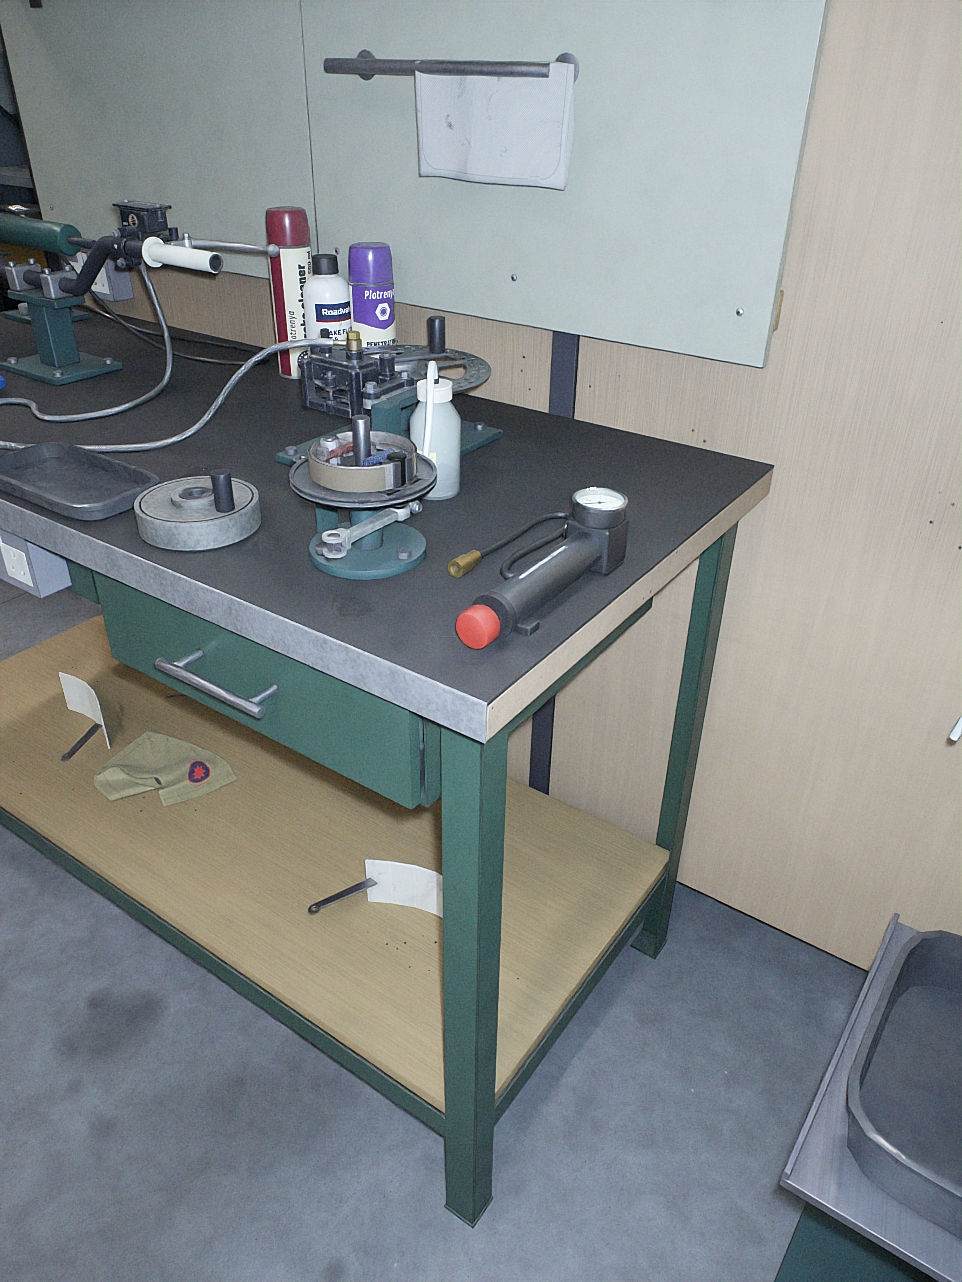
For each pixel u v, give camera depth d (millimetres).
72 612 2635
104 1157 1344
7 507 1070
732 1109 1417
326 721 919
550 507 1074
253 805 1648
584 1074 1462
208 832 1590
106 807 1639
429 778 899
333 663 842
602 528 909
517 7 1115
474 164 1163
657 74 1058
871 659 1255
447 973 1028
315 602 883
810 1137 906
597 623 884
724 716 1434
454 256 1313
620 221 1155
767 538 1266
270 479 1134
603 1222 1278
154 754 1759
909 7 933
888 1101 934
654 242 1142
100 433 1261
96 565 1010
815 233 1070
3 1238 1252
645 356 1255
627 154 1115
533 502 1085
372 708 867
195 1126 1384
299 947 1389
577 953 1386
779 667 1341
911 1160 813
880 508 1162
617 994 1587
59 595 2715
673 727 1456
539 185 1128
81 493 1082
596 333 1238
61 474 1129
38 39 1602
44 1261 1228
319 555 943
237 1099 1421
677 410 1261
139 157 1584
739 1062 1483
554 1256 1241
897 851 1360
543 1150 1360
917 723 1257
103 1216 1277
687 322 1161
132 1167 1333
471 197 1258
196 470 1155
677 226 1118
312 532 1011
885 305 1061
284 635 866
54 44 1585
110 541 987
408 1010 1300
